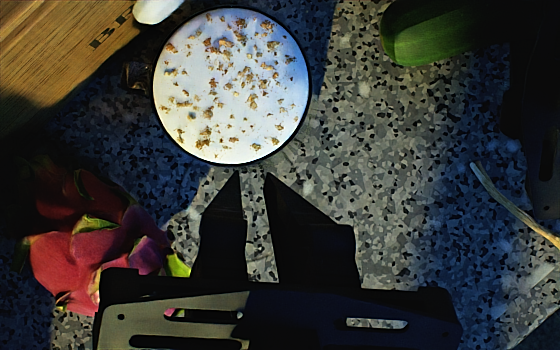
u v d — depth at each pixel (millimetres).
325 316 560
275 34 725
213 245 581
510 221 813
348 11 822
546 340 1700
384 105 819
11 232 790
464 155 816
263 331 556
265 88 722
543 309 811
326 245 591
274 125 724
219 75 724
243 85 722
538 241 812
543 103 673
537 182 699
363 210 819
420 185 817
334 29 822
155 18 666
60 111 832
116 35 777
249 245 823
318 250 591
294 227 614
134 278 558
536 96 670
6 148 800
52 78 749
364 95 820
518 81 738
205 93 725
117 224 756
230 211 609
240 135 724
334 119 821
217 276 569
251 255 823
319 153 821
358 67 821
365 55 820
